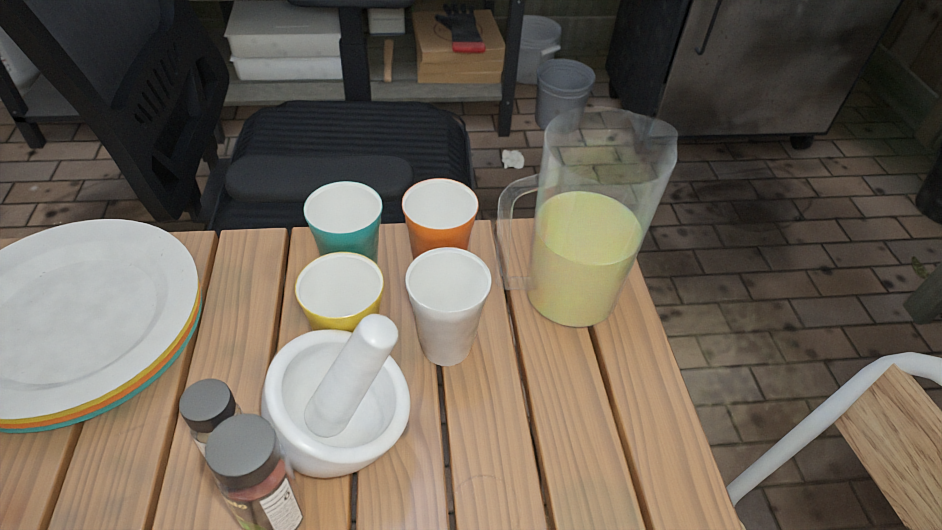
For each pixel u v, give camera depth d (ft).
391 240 2.485
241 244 2.434
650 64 6.271
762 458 2.579
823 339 5.308
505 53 6.378
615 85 7.295
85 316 2.063
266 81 6.699
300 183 2.939
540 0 7.984
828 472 4.487
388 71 6.723
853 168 6.968
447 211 2.283
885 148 7.258
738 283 5.705
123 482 1.780
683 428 1.975
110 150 3.191
